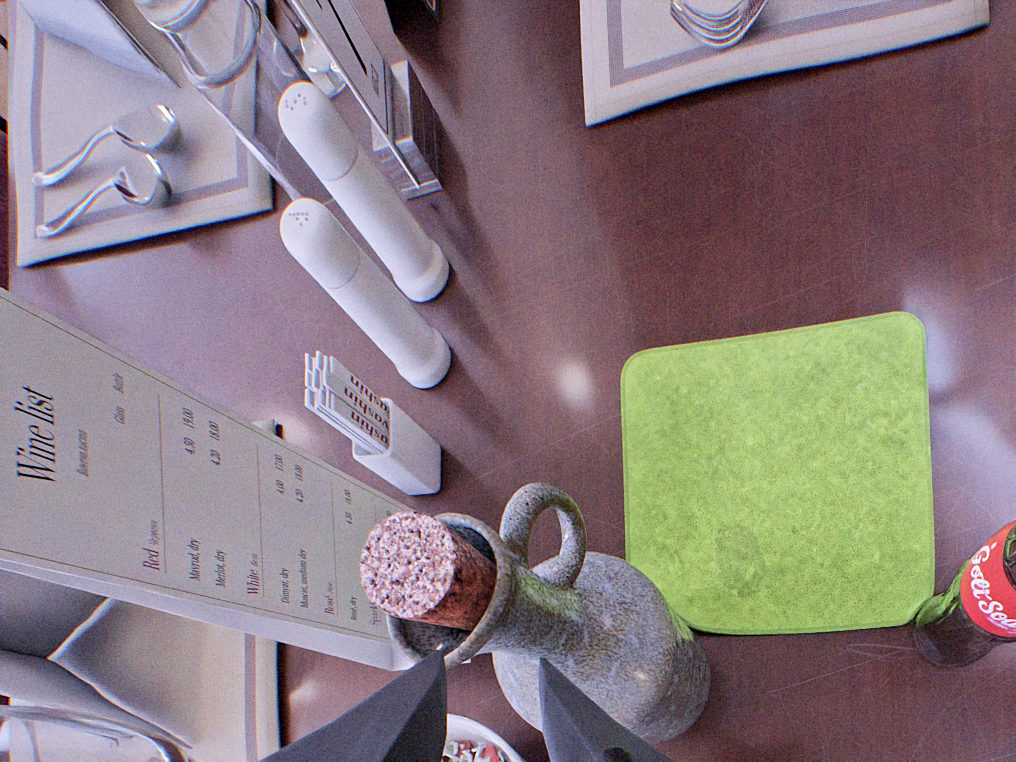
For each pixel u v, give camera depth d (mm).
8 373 143
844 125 279
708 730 286
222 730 338
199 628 343
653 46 295
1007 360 263
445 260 314
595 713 91
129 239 358
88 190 366
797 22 280
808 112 283
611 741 83
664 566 290
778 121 285
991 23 267
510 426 310
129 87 362
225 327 348
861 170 277
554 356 306
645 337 296
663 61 294
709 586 285
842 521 273
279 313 340
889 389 271
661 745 291
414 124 296
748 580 282
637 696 183
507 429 310
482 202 316
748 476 283
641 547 292
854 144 278
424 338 297
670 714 226
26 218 377
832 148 280
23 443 145
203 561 184
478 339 315
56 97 372
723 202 290
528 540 133
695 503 287
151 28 359
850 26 275
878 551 270
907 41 271
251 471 201
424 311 322
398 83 295
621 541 297
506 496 310
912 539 267
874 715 271
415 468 294
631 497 294
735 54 286
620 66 298
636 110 300
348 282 253
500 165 314
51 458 150
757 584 281
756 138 287
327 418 250
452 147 320
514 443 309
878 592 270
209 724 340
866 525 271
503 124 314
